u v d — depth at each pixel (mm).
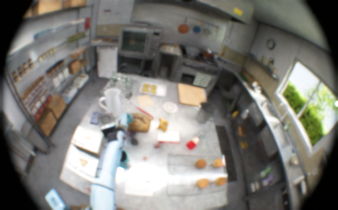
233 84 3192
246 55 2579
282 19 788
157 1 1863
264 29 1722
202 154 736
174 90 1211
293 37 900
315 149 437
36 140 670
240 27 2089
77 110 1706
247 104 2501
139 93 1062
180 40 2525
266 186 1065
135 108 919
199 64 2207
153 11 2039
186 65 2239
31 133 585
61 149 1078
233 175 1435
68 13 966
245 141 1787
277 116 1413
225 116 2447
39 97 867
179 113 985
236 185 1293
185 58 2138
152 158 652
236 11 1232
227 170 1506
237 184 1306
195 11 2003
